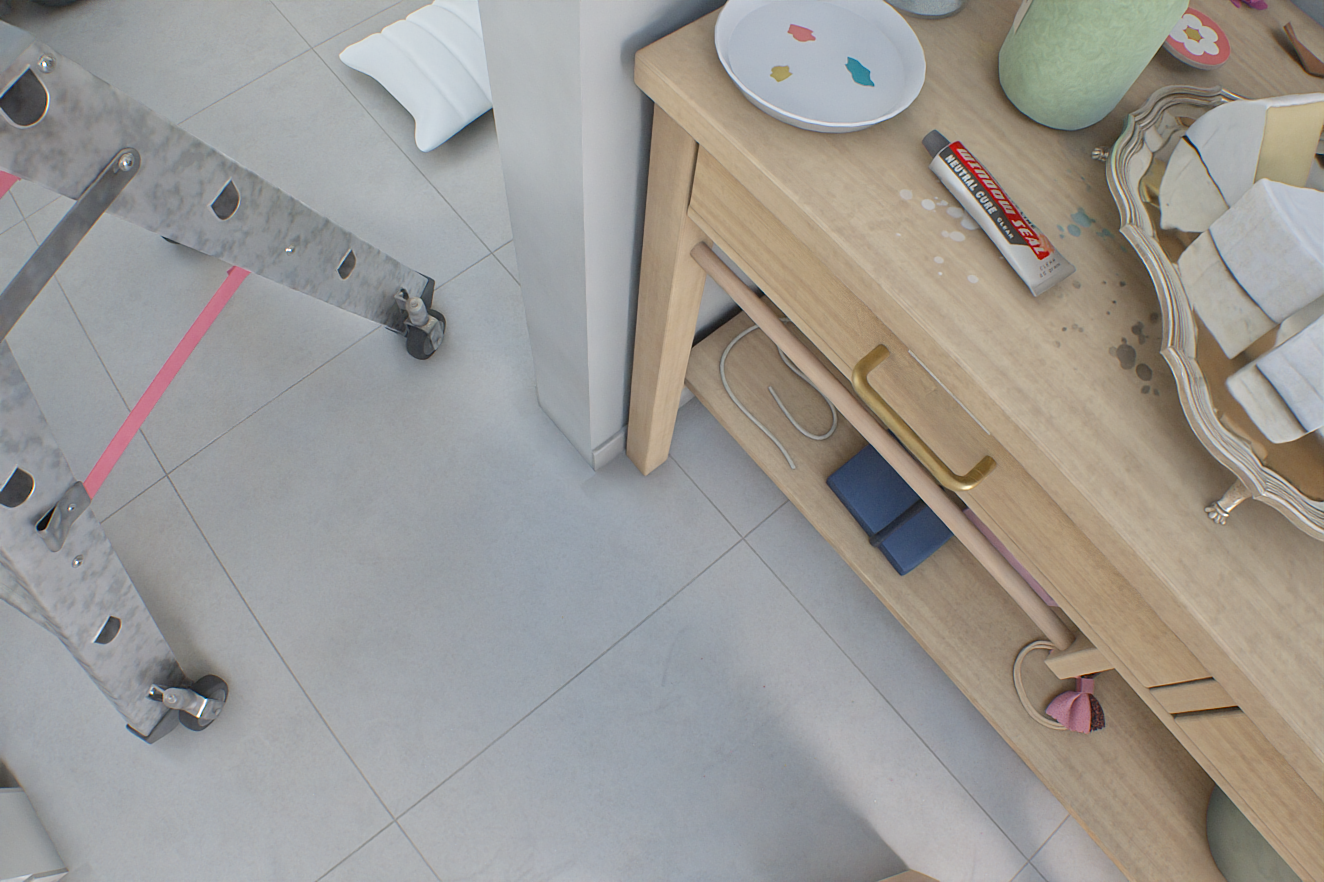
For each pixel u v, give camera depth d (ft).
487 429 3.955
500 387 4.037
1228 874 2.715
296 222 2.754
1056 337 1.450
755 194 1.604
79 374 3.894
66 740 3.278
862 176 1.544
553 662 3.593
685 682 3.603
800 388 3.355
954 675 2.985
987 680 2.984
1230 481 1.374
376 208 4.358
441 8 4.449
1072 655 1.846
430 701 3.491
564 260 2.428
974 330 1.440
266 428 3.872
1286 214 1.295
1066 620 3.086
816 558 3.847
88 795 3.206
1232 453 1.249
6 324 1.763
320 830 3.257
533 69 1.797
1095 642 1.710
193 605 3.545
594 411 3.325
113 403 3.854
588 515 3.842
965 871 3.380
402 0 4.942
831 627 3.736
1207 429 1.260
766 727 3.557
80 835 3.144
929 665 3.702
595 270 2.380
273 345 4.029
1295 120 1.352
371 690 3.486
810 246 1.566
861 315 1.691
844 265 1.516
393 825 3.293
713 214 1.917
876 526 3.071
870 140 1.578
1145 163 1.514
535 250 2.588
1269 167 1.400
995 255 1.503
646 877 3.298
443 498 3.818
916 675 3.682
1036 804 3.501
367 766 3.370
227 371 3.961
